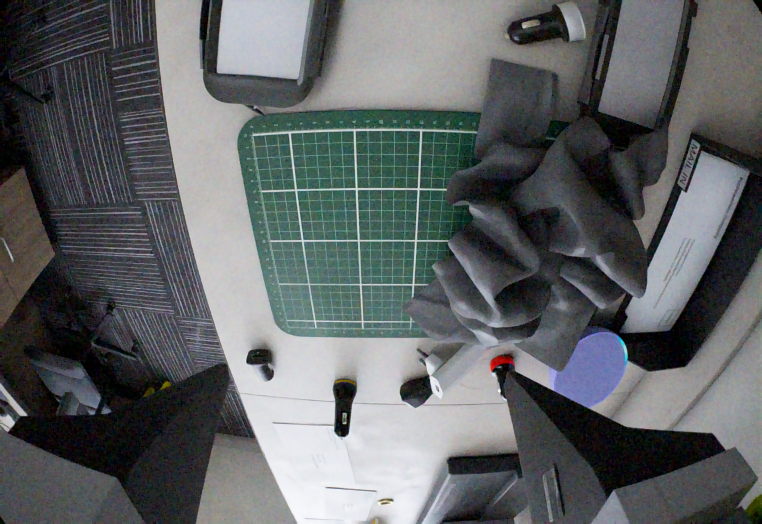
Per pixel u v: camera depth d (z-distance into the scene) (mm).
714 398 351
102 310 1731
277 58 240
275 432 577
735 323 318
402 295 390
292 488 742
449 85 269
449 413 533
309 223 340
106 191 1308
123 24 920
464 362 413
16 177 1054
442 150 298
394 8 234
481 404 520
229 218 340
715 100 247
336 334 426
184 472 75
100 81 1032
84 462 52
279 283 382
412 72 263
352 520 889
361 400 510
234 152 301
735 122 256
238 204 331
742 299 310
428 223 340
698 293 383
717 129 265
